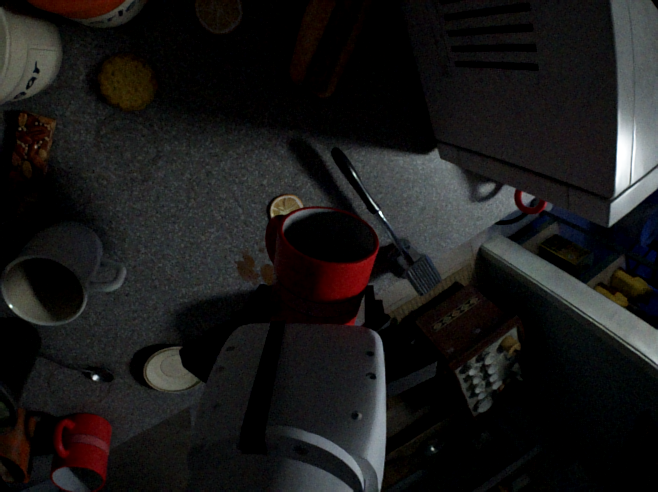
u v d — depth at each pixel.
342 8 0.338
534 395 2.305
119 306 0.441
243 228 0.453
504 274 1.880
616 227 2.273
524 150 0.329
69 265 0.308
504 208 0.602
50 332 0.421
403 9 0.376
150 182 0.390
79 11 0.204
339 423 0.149
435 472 2.517
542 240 1.929
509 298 1.965
